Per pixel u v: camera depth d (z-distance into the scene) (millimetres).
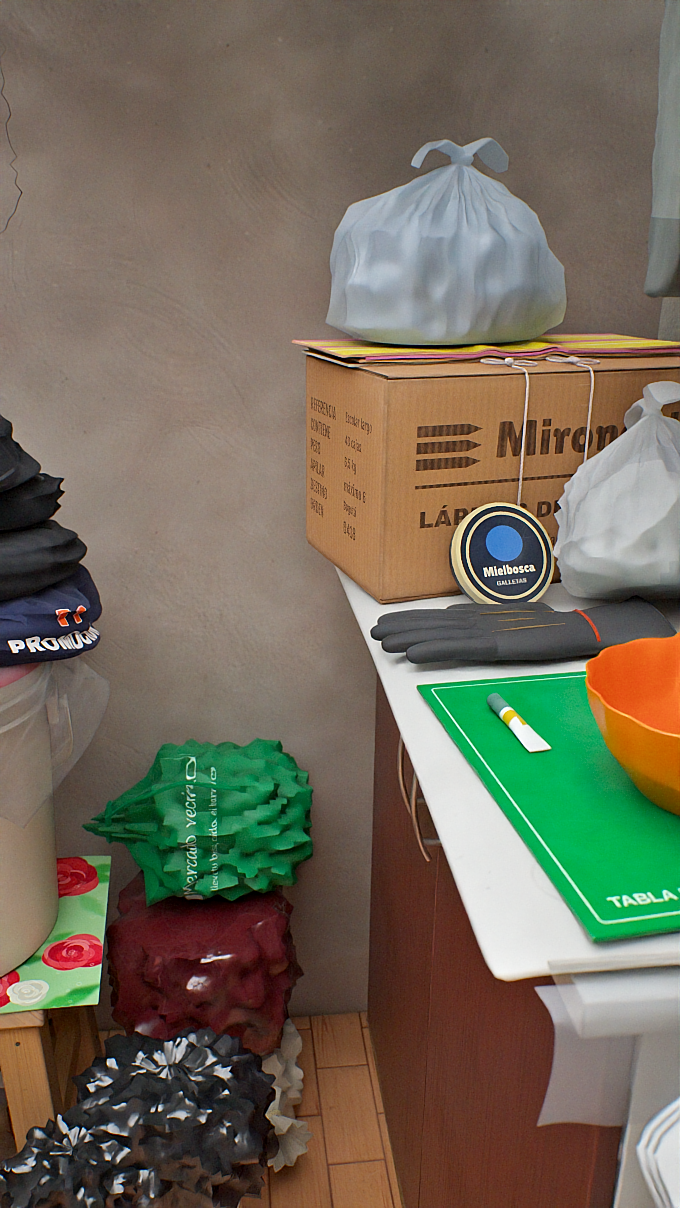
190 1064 1086
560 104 1186
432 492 967
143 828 1260
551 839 594
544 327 1077
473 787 659
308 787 1299
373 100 1161
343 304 1022
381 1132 1416
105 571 1326
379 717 1305
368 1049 1561
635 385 1009
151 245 1190
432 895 984
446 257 974
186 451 1281
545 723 739
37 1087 1089
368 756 1472
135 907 1321
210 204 1181
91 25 1102
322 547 1137
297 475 1309
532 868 573
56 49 1107
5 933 1074
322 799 1489
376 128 1172
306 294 1230
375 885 1389
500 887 560
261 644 1387
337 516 1075
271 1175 1348
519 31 1153
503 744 707
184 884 1229
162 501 1301
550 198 1222
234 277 1213
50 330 1210
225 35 1121
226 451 1287
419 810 1040
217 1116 1041
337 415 1042
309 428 1132
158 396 1253
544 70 1170
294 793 1281
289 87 1146
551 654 842
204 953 1229
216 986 1231
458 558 950
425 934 1027
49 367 1226
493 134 1189
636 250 1255
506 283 991
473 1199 844
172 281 1207
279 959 1288
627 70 1180
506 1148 732
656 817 618
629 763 606
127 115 1138
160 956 1226
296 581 1361
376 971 1404
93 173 1156
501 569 962
